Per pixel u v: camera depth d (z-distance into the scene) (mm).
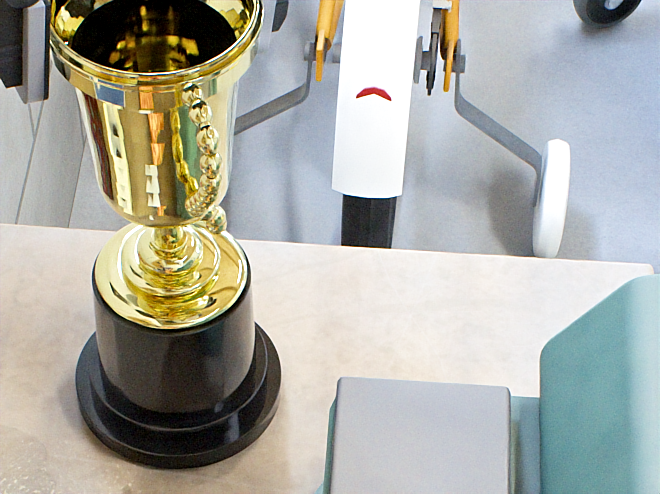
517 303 678
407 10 1454
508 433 528
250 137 1944
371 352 662
